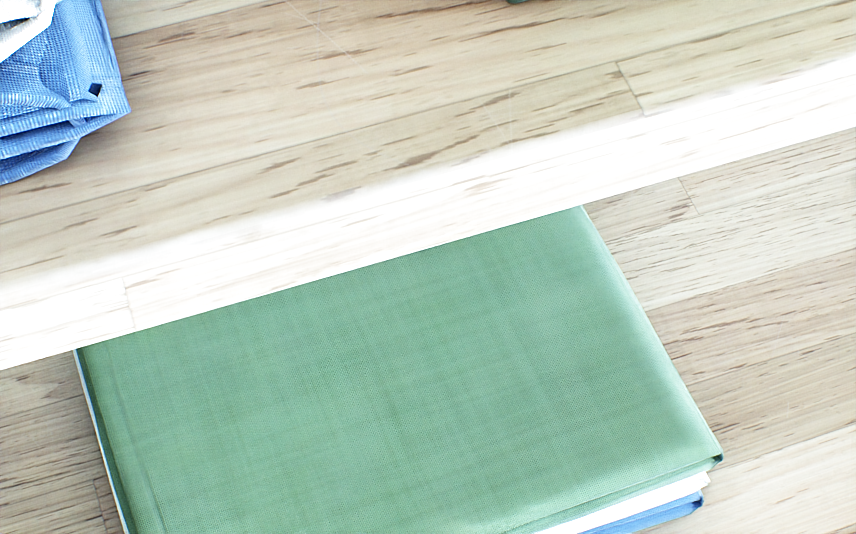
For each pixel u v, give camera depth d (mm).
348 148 325
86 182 319
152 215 314
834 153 770
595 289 663
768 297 720
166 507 599
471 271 666
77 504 653
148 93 333
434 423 624
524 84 337
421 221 332
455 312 654
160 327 645
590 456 615
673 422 622
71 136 312
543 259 671
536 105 333
